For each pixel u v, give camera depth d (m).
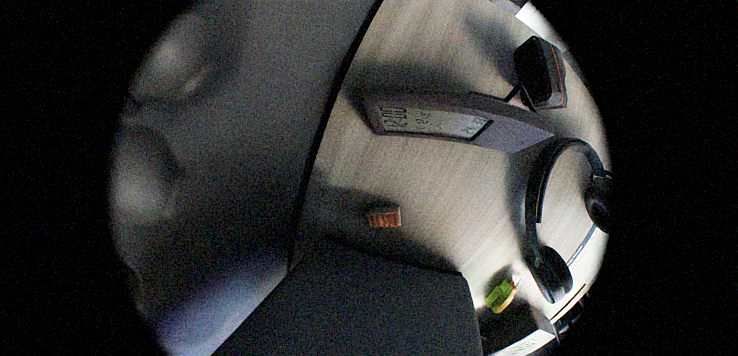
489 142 0.102
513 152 0.101
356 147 0.161
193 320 0.068
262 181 0.133
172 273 0.052
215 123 0.064
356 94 0.144
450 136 0.119
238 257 0.135
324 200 0.195
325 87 0.146
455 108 0.073
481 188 0.132
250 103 0.081
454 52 0.098
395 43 0.113
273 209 0.171
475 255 0.153
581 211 0.071
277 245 0.219
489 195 0.130
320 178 0.187
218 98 0.057
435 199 0.152
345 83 0.143
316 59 0.109
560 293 0.050
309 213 0.209
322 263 0.154
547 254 0.088
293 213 0.228
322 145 0.173
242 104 0.076
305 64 0.102
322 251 0.171
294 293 0.113
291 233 0.252
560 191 0.089
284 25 0.060
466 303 0.112
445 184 0.144
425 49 0.107
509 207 0.124
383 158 0.156
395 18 0.100
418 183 0.153
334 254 0.170
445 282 0.142
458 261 0.163
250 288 0.179
